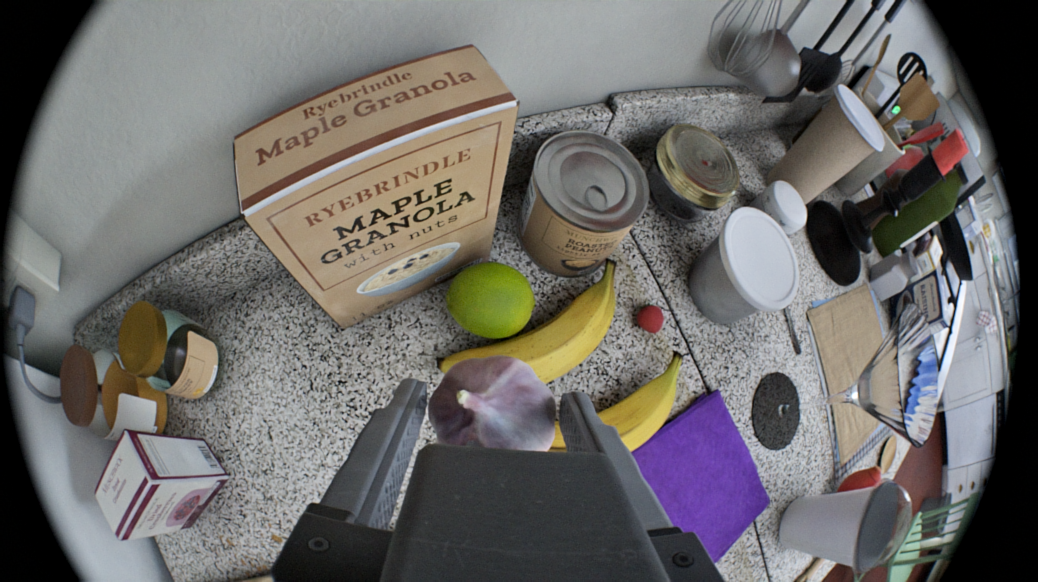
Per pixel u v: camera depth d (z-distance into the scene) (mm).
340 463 288
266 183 149
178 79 128
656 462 311
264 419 288
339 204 179
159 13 83
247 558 242
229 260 271
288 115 162
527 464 57
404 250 257
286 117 161
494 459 57
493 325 294
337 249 213
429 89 174
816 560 288
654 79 327
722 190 331
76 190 118
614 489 51
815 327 382
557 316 320
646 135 391
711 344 360
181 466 202
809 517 265
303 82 189
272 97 185
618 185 297
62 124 74
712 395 334
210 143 184
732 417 339
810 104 449
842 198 479
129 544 180
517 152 334
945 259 515
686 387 343
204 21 110
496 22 211
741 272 293
